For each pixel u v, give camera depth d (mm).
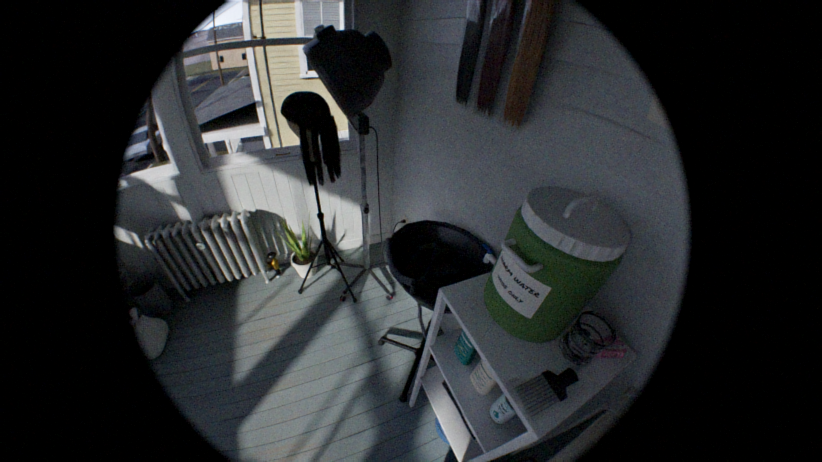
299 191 1708
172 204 1397
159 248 1341
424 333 1131
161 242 1334
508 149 835
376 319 1673
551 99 653
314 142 1104
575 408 430
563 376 477
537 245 426
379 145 1741
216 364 1332
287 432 1117
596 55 499
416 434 1164
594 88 533
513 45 708
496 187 935
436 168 1312
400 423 1201
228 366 1335
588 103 555
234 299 1699
